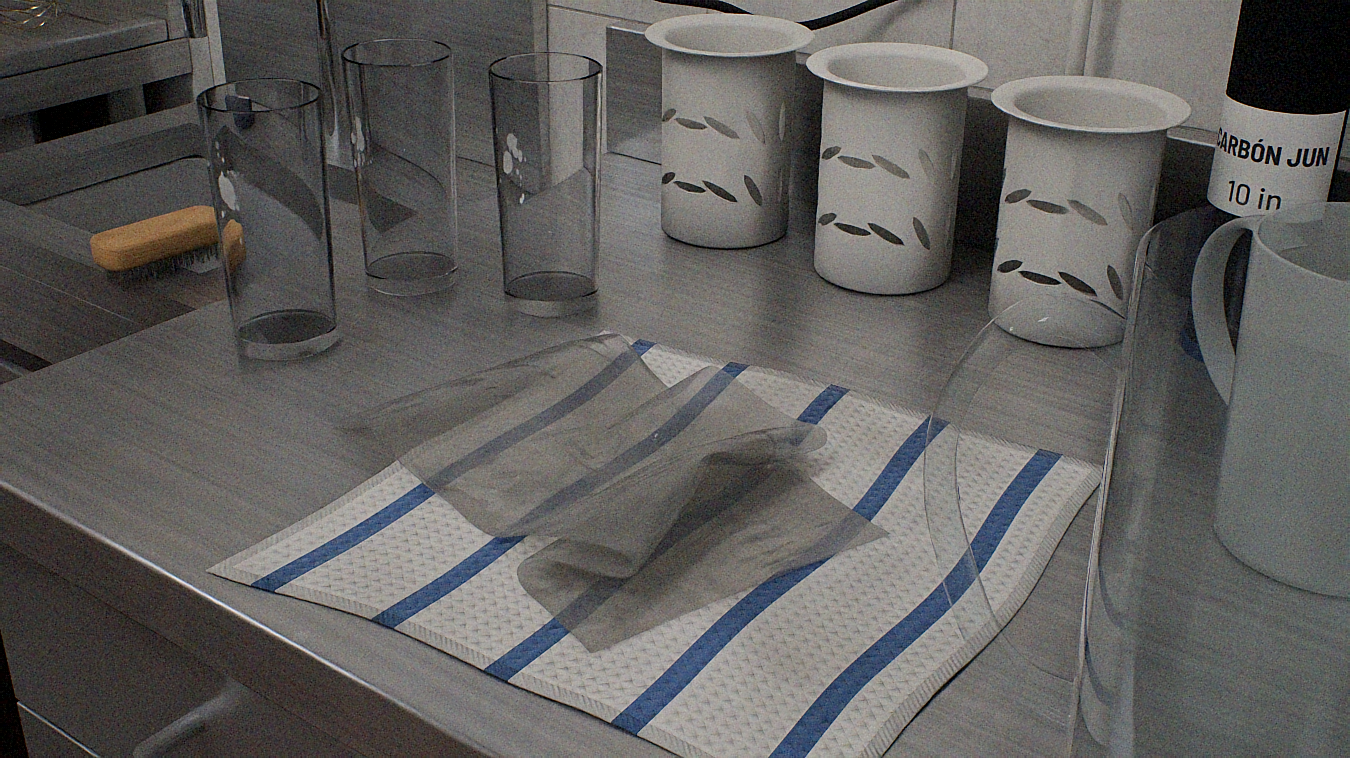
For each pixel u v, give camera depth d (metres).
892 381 0.849
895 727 0.581
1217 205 0.845
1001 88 0.892
